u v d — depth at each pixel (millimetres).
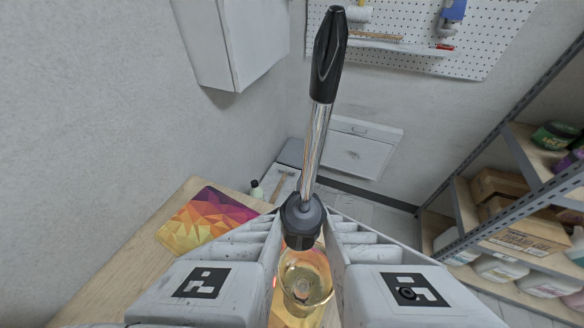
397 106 1045
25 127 295
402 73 933
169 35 460
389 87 997
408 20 779
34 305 364
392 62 899
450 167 1157
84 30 325
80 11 314
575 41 650
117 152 428
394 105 1047
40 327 381
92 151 384
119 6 358
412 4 744
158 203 570
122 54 385
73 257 404
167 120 521
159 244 498
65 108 331
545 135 726
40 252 352
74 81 332
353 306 57
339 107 1184
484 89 847
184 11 438
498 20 682
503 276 1047
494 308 1111
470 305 50
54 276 381
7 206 299
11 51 263
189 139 611
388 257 81
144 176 505
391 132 1091
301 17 943
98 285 435
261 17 526
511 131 823
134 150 462
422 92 953
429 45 805
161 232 518
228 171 876
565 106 776
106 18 346
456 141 1043
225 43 458
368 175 1384
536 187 645
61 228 372
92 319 392
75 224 391
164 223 538
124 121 424
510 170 1030
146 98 453
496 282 1107
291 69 1142
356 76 1025
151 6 407
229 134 803
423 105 990
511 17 665
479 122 940
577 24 630
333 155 1389
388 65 913
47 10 282
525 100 792
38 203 332
